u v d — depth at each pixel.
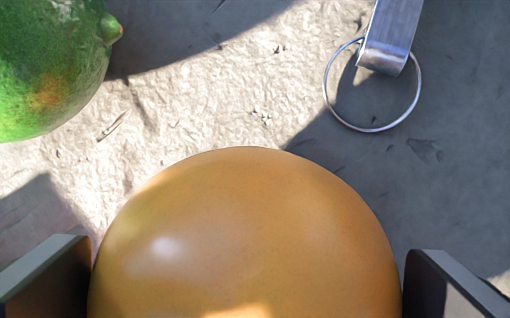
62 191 0.144
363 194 0.136
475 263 0.134
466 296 0.073
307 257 0.077
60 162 0.144
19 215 0.145
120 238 0.086
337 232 0.083
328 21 0.137
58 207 0.144
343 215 0.086
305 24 0.138
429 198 0.135
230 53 0.140
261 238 0.077
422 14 0.135
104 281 0.085
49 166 0.144
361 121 0.137
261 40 0.139
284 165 0.092
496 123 0.133
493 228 0.133
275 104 0.139
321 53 0.138
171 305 0.076
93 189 0.143
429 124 0.135
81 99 0.115
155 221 0.082
